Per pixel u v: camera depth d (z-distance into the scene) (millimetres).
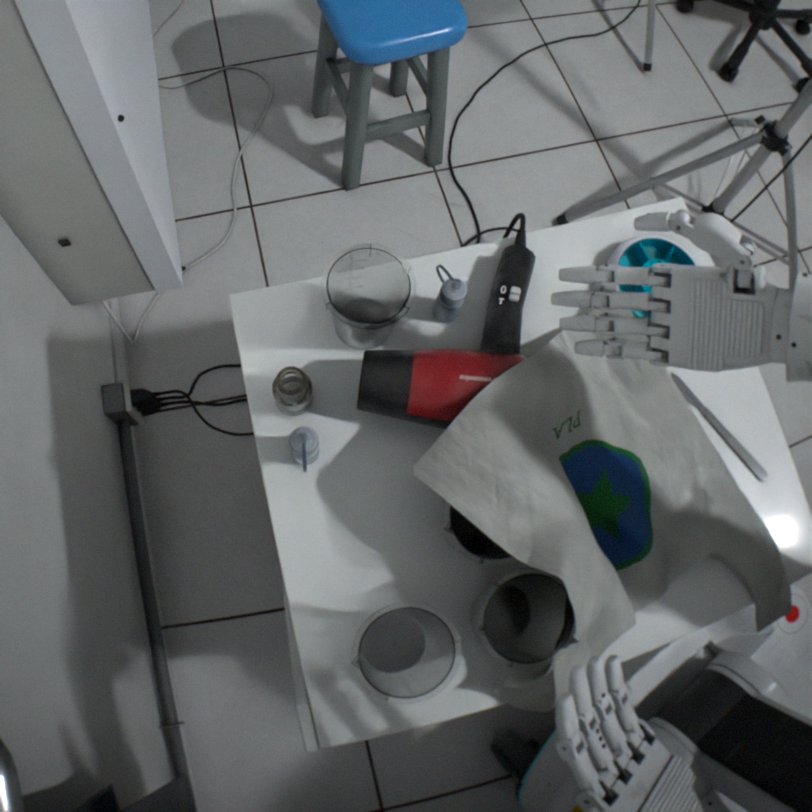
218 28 1988
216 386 1455
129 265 1094
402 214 1649
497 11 1986
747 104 1783
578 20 1961
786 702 674
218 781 1030
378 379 582
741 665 737
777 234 1564
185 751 1040
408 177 1701
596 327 519
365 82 1401
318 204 1673
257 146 1767
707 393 613
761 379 614
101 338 1346
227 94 1858
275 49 1935
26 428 826
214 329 1522
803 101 1130
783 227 1573
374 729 480
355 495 591
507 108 1799
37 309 986
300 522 581
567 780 732
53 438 919
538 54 1894
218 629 1193
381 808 989
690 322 456
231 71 1900
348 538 571
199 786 1024
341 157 1739
